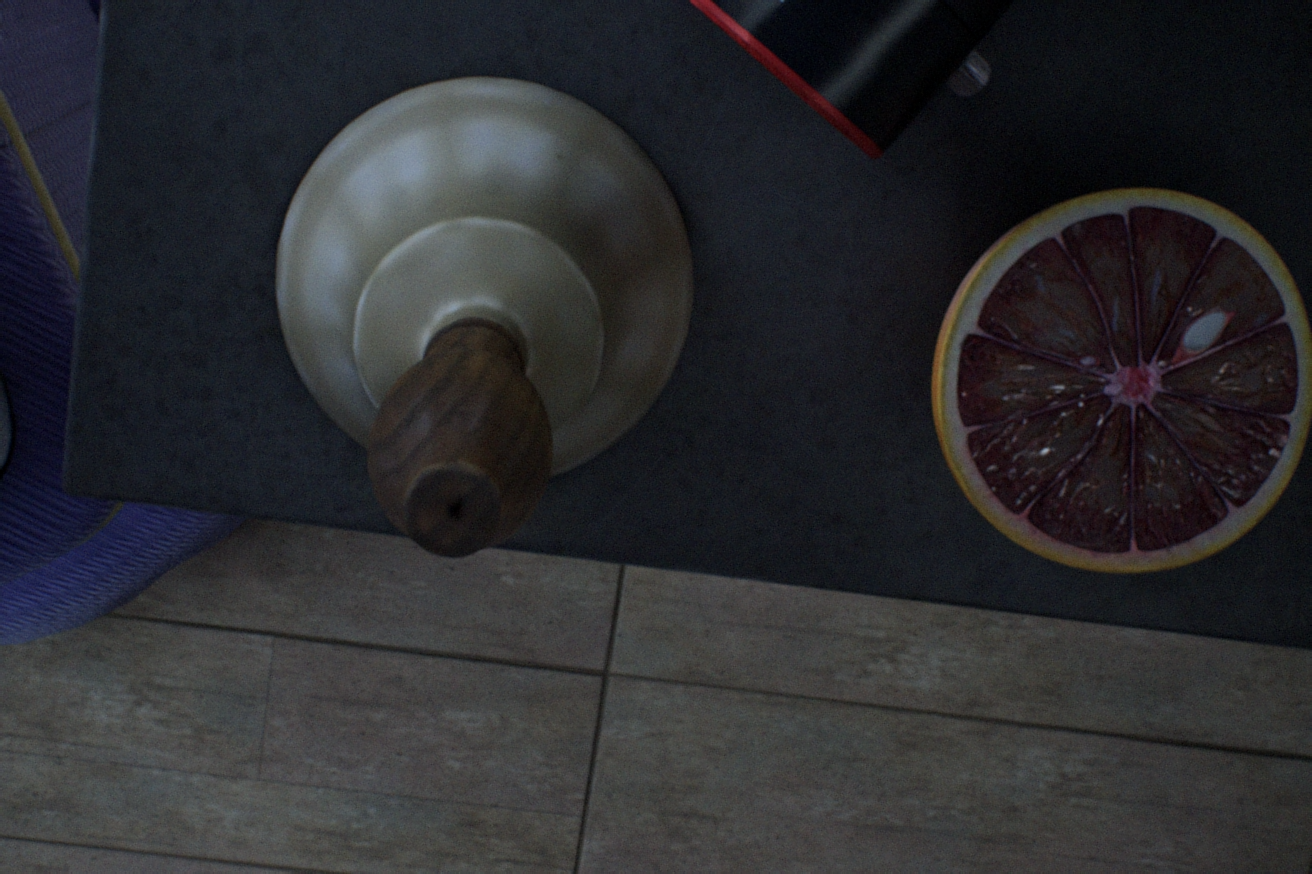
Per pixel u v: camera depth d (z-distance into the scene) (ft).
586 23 1.331
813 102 1.186
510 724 4.620
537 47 1.334
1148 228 1.273
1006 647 4.636
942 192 1.372
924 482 1.423
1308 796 4.771
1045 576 1.445
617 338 1.288
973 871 4.774
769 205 1.368
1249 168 1.379
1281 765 4.747
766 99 1.350
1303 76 1.365
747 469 1.414
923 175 1.368
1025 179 1.373
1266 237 1.392
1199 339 1.283
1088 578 1.447
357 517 1.408
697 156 1.357
